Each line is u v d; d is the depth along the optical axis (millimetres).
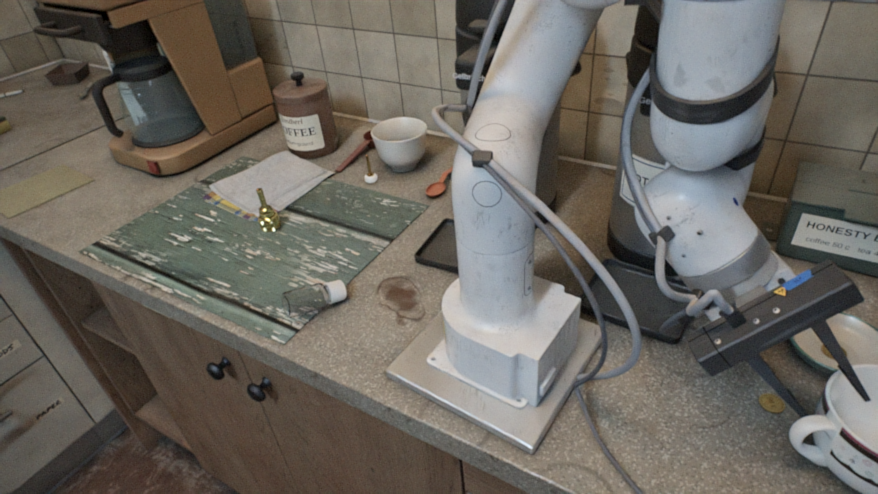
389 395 640
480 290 565
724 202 470
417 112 1169
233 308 777
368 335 719
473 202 500
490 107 544
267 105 1248
